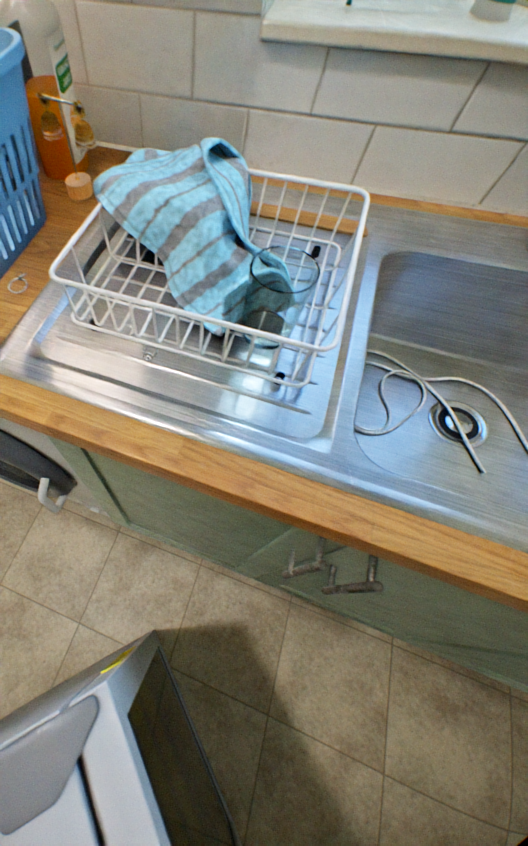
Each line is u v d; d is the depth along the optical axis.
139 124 0.668
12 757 0.324
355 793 0.930
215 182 0.458
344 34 0.473
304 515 0.369
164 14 0.534
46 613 1.142
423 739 0.974
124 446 0.413
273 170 0.649
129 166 0.504
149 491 0.632
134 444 0.413
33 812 0.307
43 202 0.640
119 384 0.451
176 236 0.466
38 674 1.068
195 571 1.185
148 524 0.947
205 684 1.043
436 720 0.991
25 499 1.319
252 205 0.614
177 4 0.521
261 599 1.140
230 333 0.472
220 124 0.620
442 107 0.509
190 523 0.733
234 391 0.445
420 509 0.364
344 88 0.528
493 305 0.569
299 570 0.490
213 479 0.391
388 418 0.601
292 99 0.559
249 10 0.500
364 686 1.029
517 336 0.594
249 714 1.008
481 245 0.542
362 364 0.451
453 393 0.622
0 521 1.285
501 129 0.507
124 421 0.428
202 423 0.420
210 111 0.610
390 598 0.636
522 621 0.469
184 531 0.836
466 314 0.595
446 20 0.461
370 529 0.360
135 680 0.490
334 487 0.381
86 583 1.180
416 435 0.588
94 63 0.617
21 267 0.562
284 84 0.548
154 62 0.584
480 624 0.557
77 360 0.478
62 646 1.099
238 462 0.399
